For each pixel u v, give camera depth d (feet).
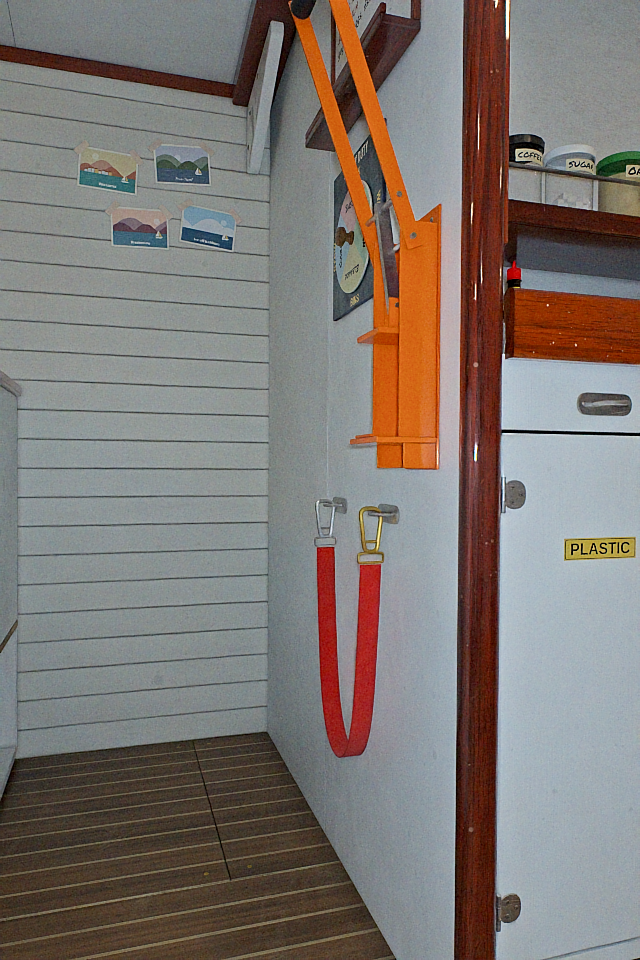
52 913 3.717
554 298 2.684
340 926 3.626
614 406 2.844
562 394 2.780
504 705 2.731
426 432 2.920
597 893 2.881
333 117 3.118
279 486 5.804
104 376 5.787
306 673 4.978
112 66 5.735
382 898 3.555
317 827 4.620
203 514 6.053
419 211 3.122
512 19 4.820
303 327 5.059
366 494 3.784
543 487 2.763
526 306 2.648
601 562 2.853
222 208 6.047
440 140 2.920
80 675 5.780
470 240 2.596
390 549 3.452
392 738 3.427
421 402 2.910
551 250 4.464
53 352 5.675
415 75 3.164
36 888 3.936
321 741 4.614
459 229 2.758
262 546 6.216
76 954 3.407
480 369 2.590
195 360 6.008
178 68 5.822
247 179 6.107
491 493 2.613
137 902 3.815
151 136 5.860
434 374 2.925
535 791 2.781
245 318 6.127
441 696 2.910
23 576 5.634
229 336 6.088
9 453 5.196
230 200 6.066
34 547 5.654
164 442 5.944
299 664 5.169
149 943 3.488
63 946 3.463
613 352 2.770
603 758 2.876
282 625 5.698
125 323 5.827
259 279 6.157
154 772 5.433
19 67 5.546
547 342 2.679
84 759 5.666
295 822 4.683
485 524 2.608
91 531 5.782
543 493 2.764
